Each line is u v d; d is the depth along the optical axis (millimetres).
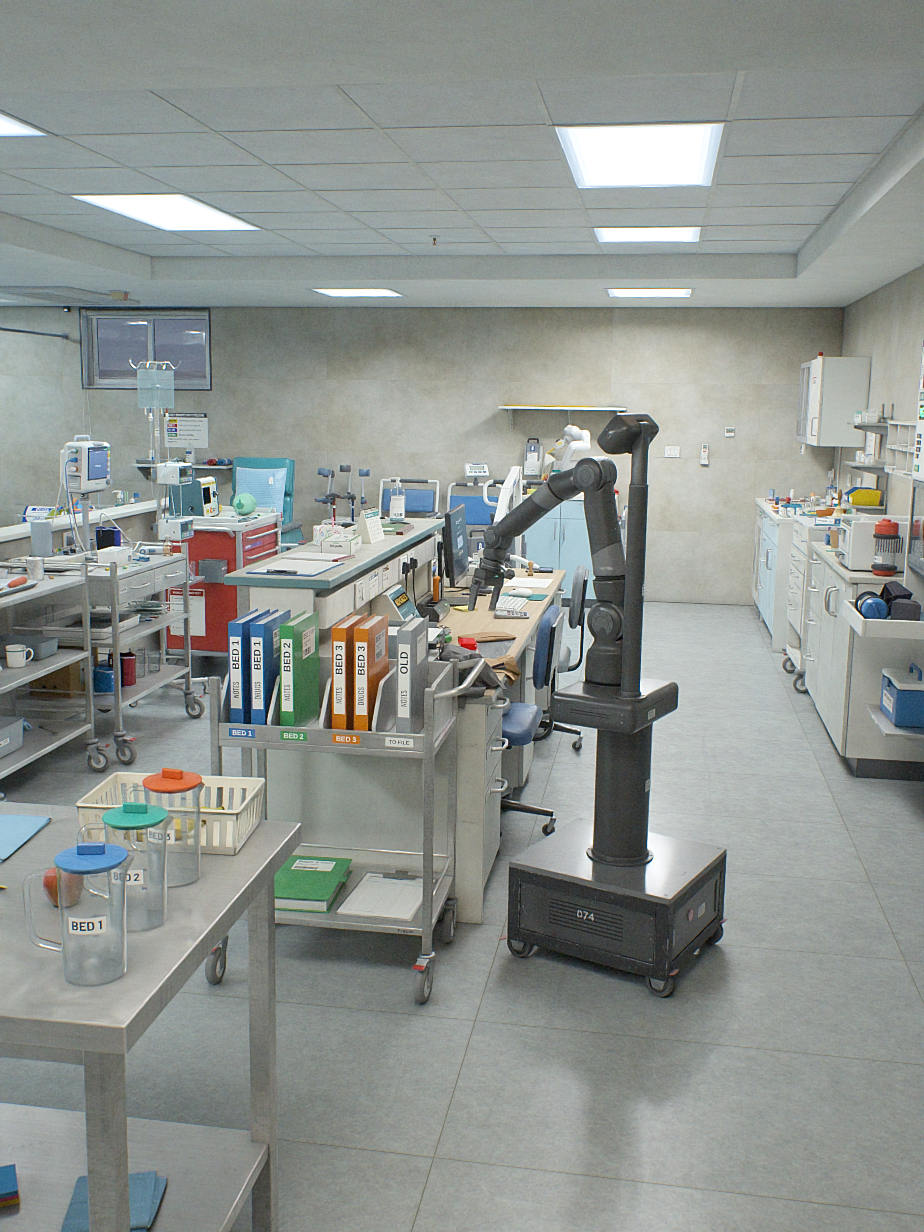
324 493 10451
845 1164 2624
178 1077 2920
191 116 4087
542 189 5364
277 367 10333
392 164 4853
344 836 3829
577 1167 2598
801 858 4399
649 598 10137
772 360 9656
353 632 3317
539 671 4267
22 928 1760
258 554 7043
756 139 4311
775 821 4788
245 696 3336
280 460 9776
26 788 5060
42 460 10831
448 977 3446
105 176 5209
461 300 9358
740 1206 2480
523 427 10072
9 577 5117
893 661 5265
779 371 9661
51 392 10709
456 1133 2712
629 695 3301
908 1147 2688
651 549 10066
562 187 5291
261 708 3317
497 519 6726
